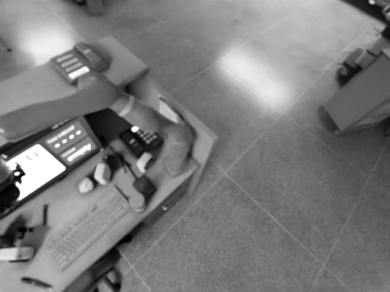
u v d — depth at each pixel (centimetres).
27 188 83.5
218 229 171.7
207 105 235.9
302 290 156.3
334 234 179.7
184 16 319.3
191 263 157.4
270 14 350.3
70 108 52.0
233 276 156.1
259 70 275.6
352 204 195.5
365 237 181.3
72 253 89.4
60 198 101.4
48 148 79.2
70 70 91.7
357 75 198.7
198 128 93.5
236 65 275.4
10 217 94.9
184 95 239.6
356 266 168.7
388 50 176.0
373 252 175.6
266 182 197.2
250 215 180.2
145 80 104.0
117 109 67.5
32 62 239.8
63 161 88.9
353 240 178.9
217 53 283.4
